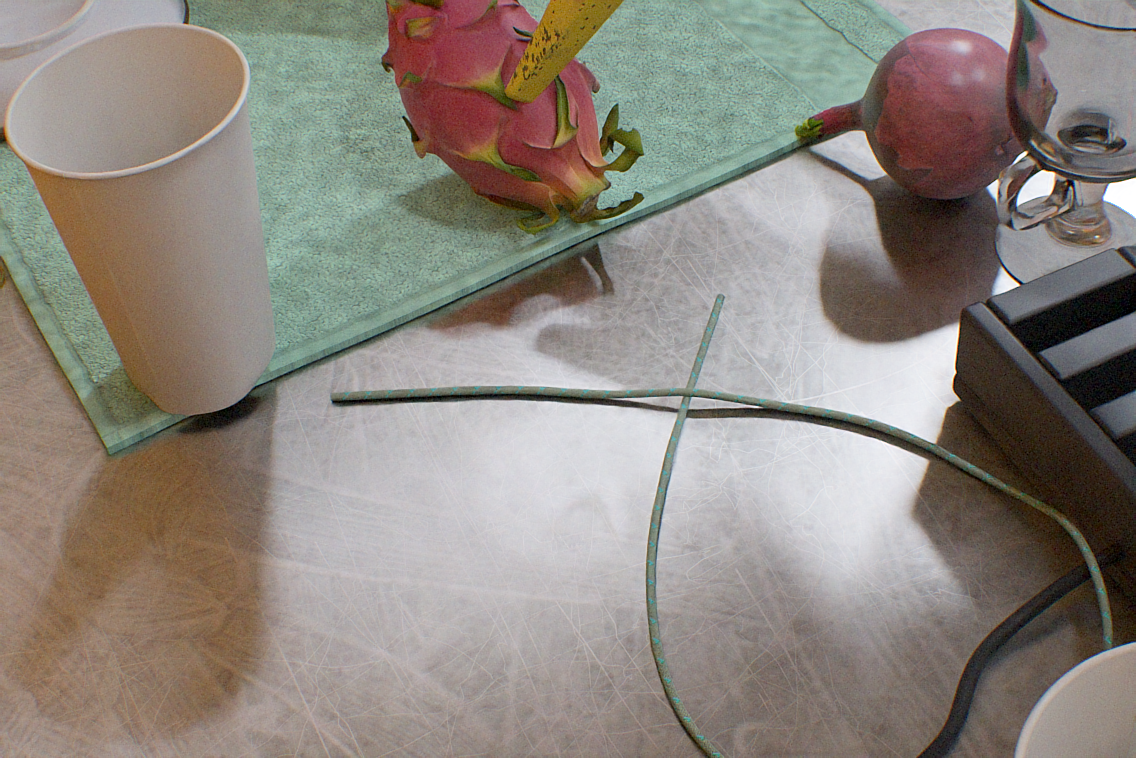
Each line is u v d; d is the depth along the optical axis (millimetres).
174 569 665
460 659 628
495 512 673
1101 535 621
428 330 742
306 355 731
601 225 772
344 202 795
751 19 869
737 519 662
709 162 796
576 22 706
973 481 665
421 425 706
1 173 831
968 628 620
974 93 721
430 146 758
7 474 704
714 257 760
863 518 658
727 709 605
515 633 634
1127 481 598
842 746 592
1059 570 634
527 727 606
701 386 709
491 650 629
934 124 723
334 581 656
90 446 711
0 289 781
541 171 750
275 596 653
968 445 678
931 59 727
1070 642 612
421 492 682
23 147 643
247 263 675
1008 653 611
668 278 753
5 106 844
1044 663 607
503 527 667
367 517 675
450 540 665
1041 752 449
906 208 773
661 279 753
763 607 633
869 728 596
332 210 792
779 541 653
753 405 697
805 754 591
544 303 748
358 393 715
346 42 880
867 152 800
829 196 781
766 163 800
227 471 697
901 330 722
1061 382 634
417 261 765
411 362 730
